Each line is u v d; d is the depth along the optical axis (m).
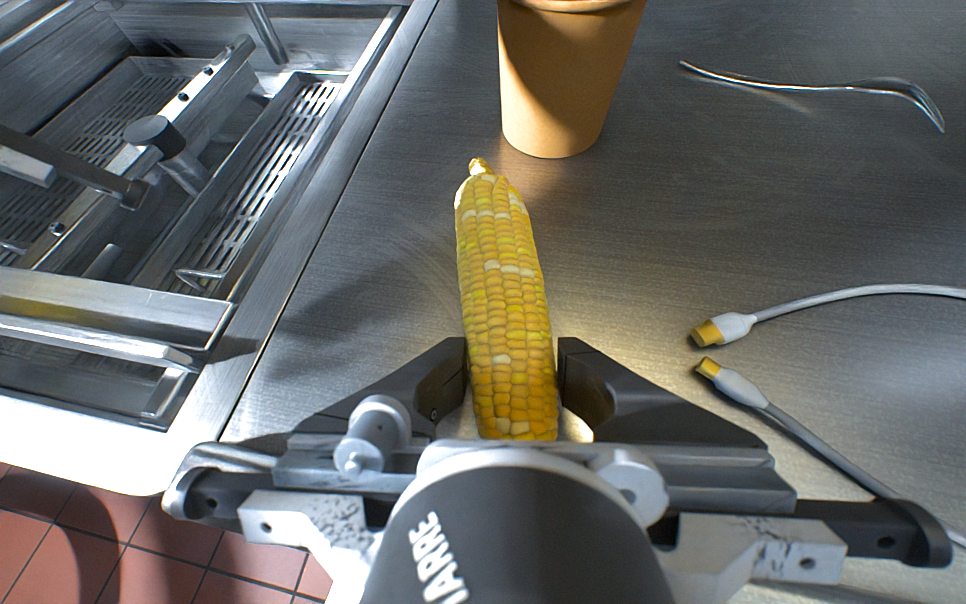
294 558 0.886
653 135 0.277
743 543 0.071
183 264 0.417
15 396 0.230
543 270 0.223
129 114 0.580
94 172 0.128
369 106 0.321
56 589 0.887
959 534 0.142
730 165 0.256
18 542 0.944
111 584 0.884
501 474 0.061
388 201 0.261
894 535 0.074
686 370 0.186
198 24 0.576
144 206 0.460
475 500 0.056
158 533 0.932
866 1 0.353
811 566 0.072
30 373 0.364
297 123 0.538
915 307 0.195
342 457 0.082
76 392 0.350
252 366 0.204
